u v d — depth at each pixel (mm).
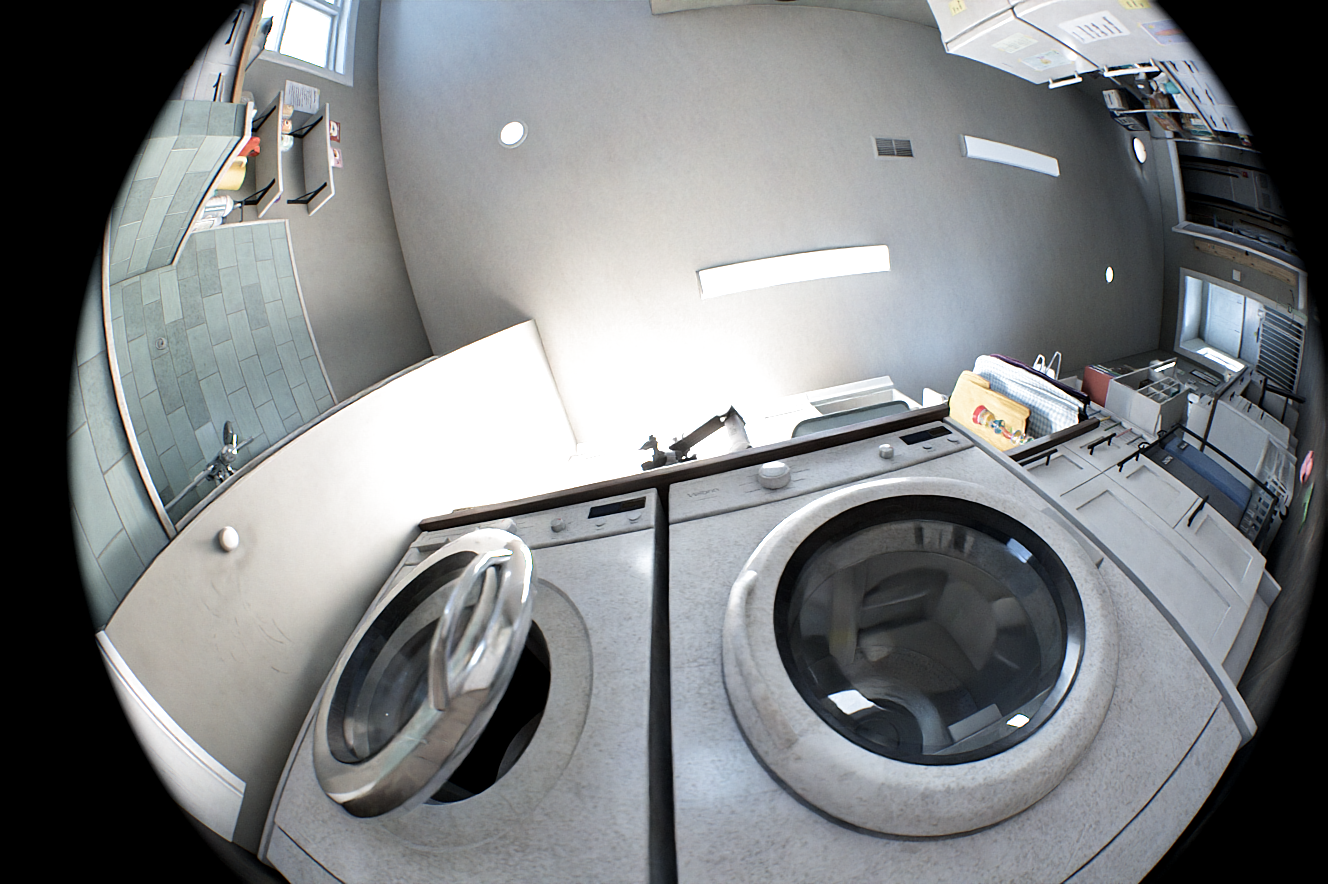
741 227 1849
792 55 1349
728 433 1088
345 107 866
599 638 477
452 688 246
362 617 552
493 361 1455
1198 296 1841
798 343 2171
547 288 1916
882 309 2094
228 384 575
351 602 543
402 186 1479
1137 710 135
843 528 538
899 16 1095
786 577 469
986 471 587
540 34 1163
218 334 505
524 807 260
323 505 535
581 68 1329
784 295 2036
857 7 1092
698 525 668
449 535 793
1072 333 2189
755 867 188
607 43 1262
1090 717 153
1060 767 136
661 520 784
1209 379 1320
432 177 1500
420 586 523
